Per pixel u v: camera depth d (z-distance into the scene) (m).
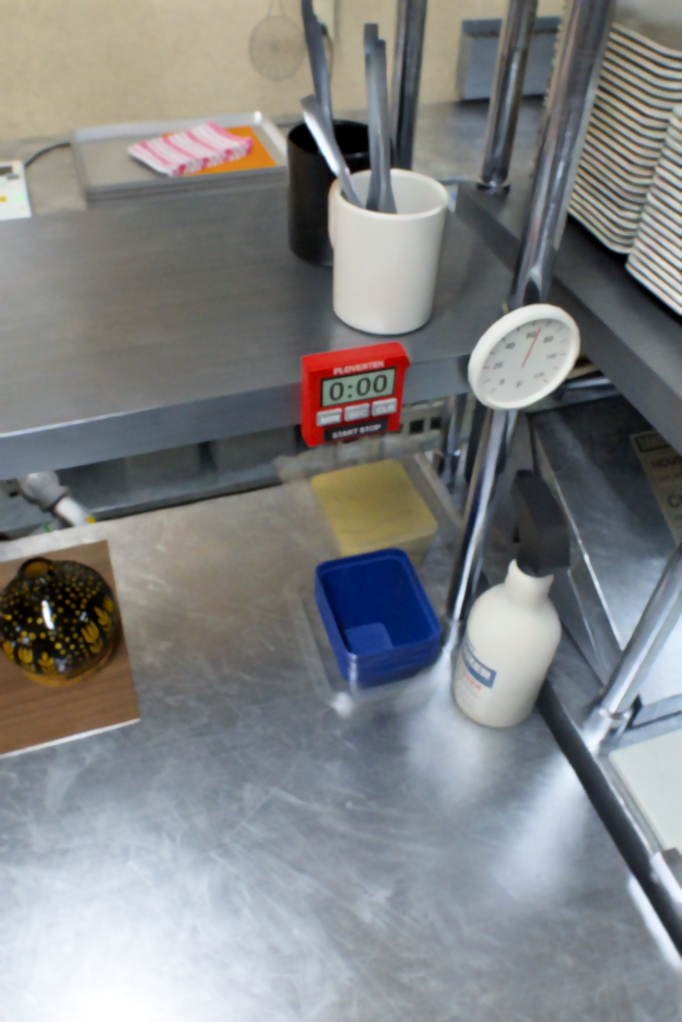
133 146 1.699
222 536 1.022
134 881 0.717
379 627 0.876
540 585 0.709
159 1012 0.643
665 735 0.795
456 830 0.761
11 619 0.795
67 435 0.526
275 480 2.032
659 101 0.597
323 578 0.816
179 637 0.909
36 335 0.589
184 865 0.729
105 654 0.870
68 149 1.875
